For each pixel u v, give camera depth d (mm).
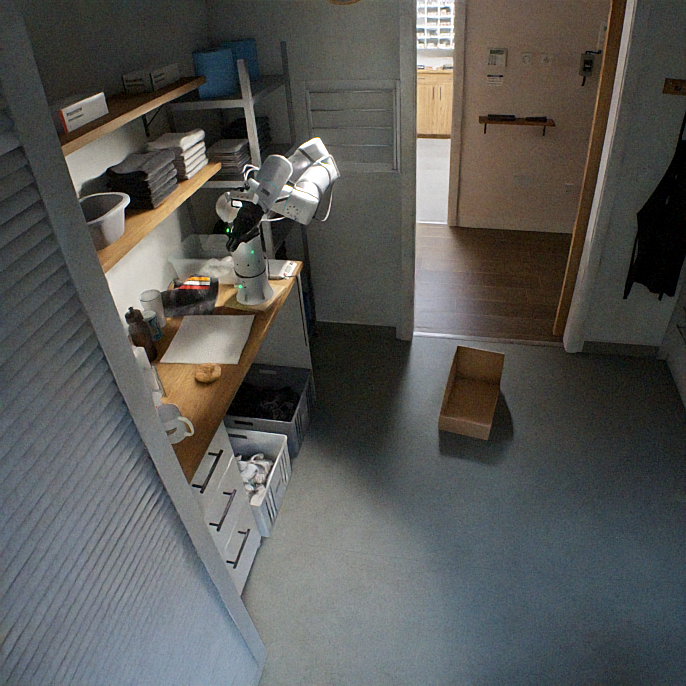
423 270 4039
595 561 2041
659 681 1620
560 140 3997
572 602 1909
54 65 1467
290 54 2428
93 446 828
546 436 2625
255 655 1682
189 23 2220
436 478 2464
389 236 2937
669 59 2087
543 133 3990
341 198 2853
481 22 3593
